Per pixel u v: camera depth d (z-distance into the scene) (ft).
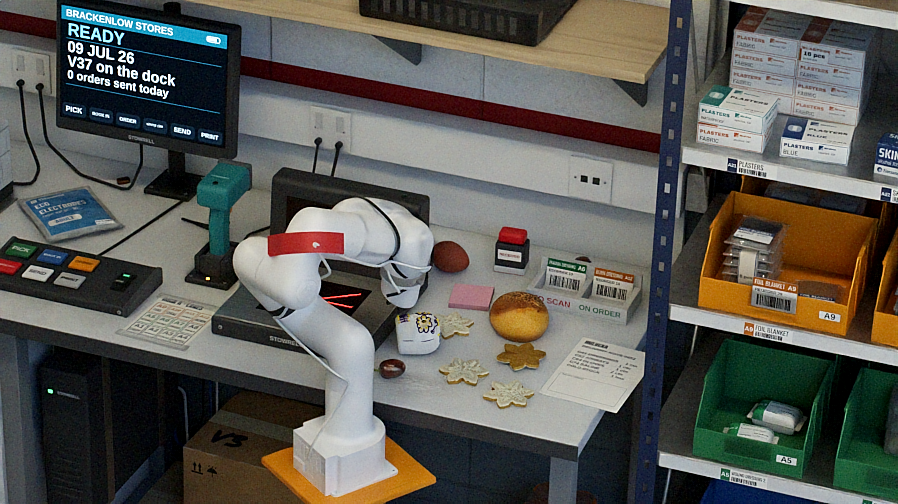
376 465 12.472
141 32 14.024
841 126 12.288
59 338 13.185
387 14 13.131
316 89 14.566
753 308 12.483
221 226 13.706
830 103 12.546
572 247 14.420
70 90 14.293
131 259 13.986
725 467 12.935
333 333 12.187
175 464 15.949
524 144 14.068
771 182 13.719
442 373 13.007
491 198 14.450
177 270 13.900
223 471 14.750
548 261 13.952
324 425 12.249
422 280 12.381
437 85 14.319
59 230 14.142
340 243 11.743
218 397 15.834
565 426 12.600
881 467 12.682
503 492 15.443
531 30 12.897
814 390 13.385
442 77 14.285
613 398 12.887
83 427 13.853
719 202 13.776
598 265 13.902
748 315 12.535
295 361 13.033
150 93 14.136
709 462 12.958
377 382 12.886
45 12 14.964
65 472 14.042
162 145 14.229
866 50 12.402
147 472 15.928
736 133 12.164
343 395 12.202
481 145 14.161
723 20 13.566
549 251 14.433
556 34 13.143
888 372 13.197
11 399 13.668
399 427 15.480
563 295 13.708
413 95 14.399
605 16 13.439
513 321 13.312
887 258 12.398
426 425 12.666
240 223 14.502
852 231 12.893
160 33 13.988
